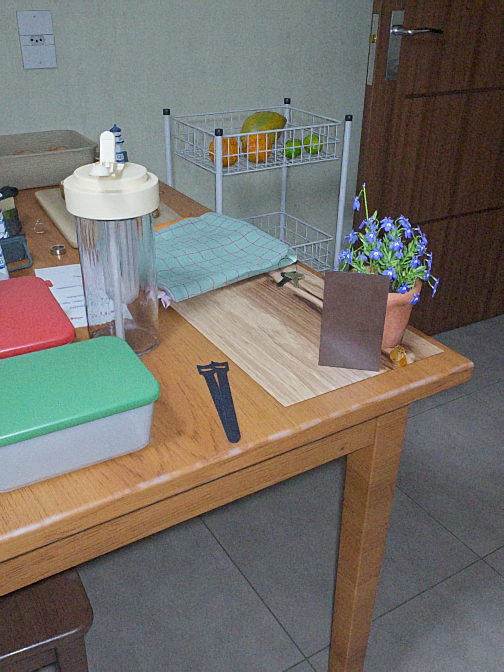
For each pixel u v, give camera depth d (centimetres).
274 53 184.6
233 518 162.0
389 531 159.1
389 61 183.5
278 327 86.7
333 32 191.7
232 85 182.0
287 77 189.9
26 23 148.4
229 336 84.4
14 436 55.2
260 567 148.8
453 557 152.4
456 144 209.6
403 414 85.1
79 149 139.1
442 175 212.3
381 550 96.8
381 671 127.2
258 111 189.6
